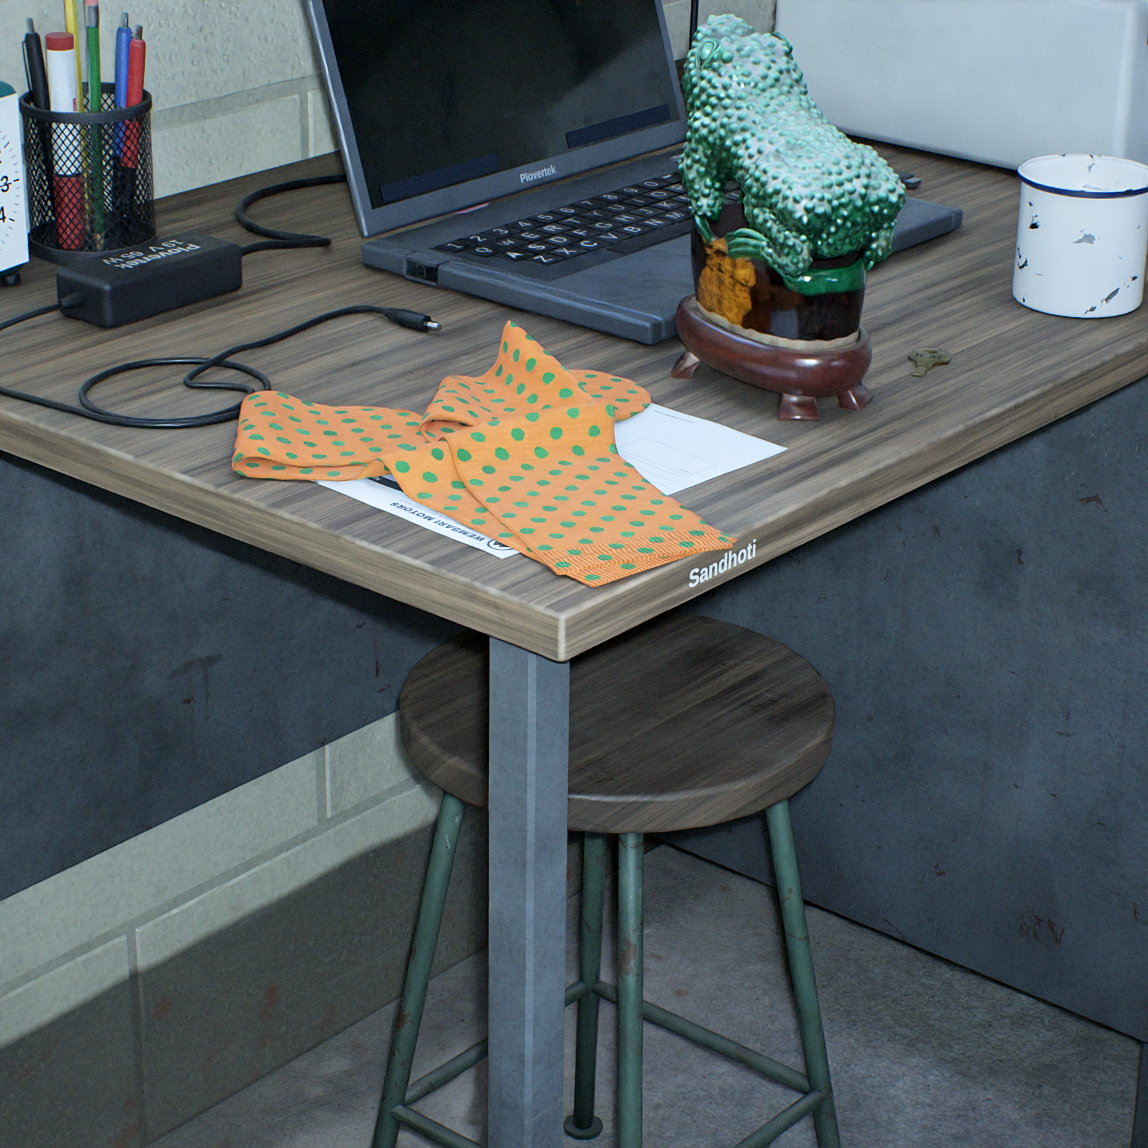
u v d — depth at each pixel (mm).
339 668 2096
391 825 2258
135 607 1911
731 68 1483
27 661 1846
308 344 1592
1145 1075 2083
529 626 1267
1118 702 1996
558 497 1368
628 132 1897
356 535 1333
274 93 1935
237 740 2030
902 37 1969
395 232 1800
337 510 1361
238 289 1684
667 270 1680
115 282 1601
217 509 1390
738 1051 1993
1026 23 1900
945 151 1976
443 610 1302
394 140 1735
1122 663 1984
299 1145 2141
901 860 2178
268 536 1370
